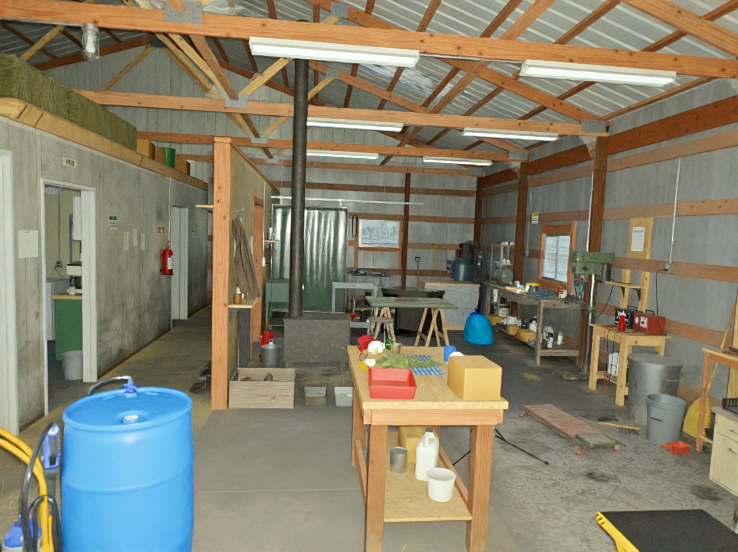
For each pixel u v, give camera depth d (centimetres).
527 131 634.9
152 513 205.3
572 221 735.2
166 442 208.4
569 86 602.8
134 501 200.9
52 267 749.6
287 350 557.2
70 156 471.6
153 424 203.1
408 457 329.0
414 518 264.6
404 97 867.1
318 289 872.3
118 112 1047.1
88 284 527.9
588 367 628.8
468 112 806.1
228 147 450.3
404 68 731.1
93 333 534.1
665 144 548.9
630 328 559.4
